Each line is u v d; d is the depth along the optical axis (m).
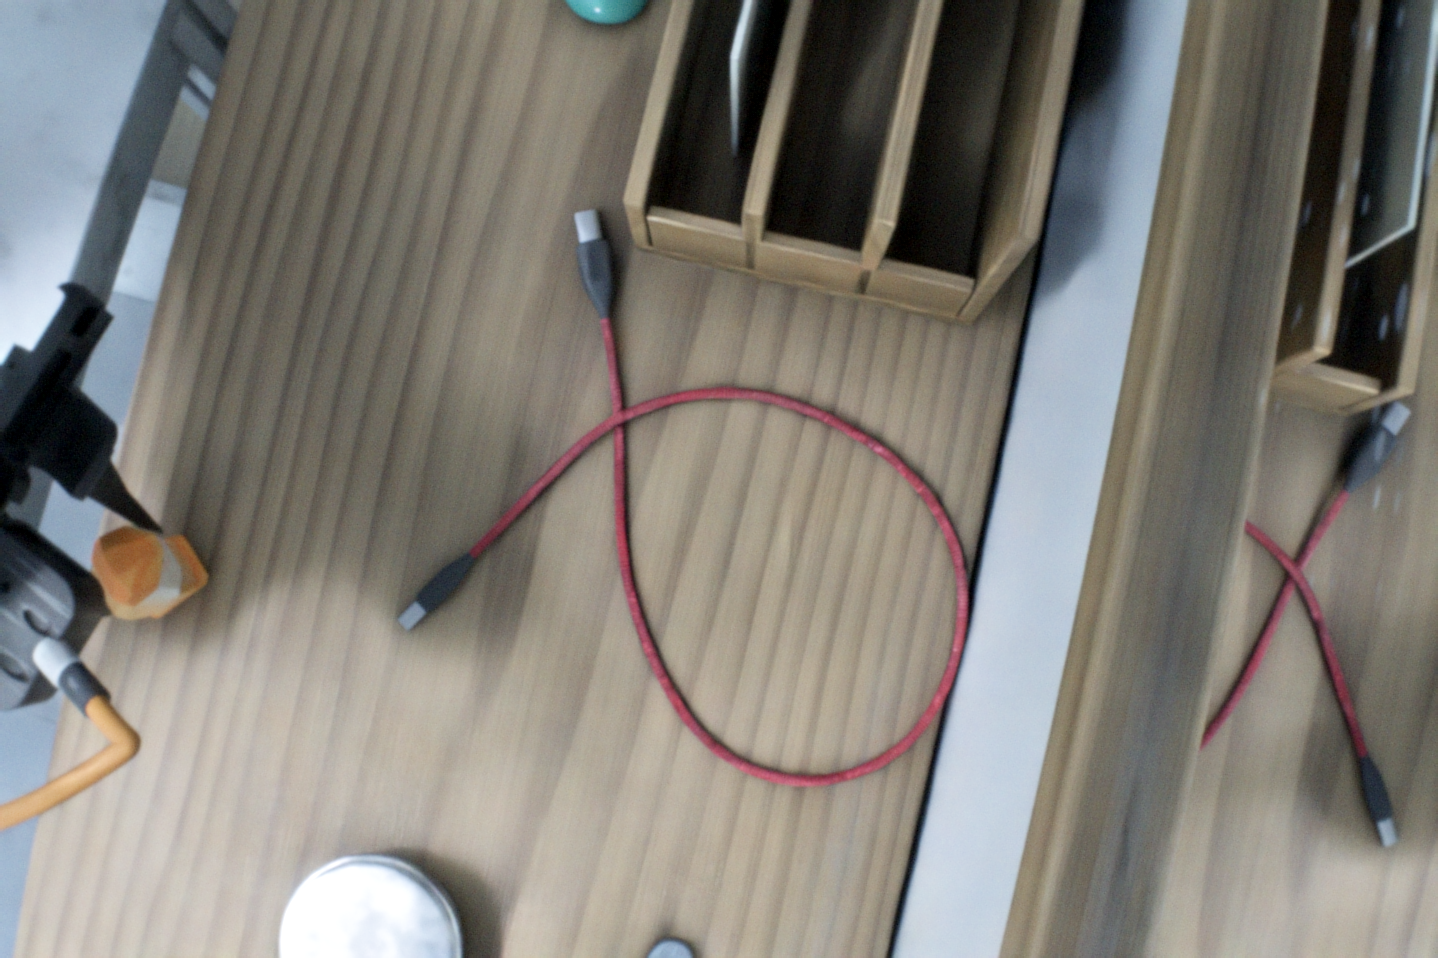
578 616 0.625
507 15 0.646
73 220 0.686
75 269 0.686
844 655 0.624
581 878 0.616
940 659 0.624
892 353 0.634
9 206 0.687
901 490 0.629
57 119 0.690
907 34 0.582
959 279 0.576
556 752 0.620
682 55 0.573
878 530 0.628
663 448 0.630
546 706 0.622
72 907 0.614
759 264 0.610
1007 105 0.596
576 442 0.625
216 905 0.614
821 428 0.631
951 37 0.633
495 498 0.629
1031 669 0.480
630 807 0.618
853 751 0.620
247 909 0.614
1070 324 0.547
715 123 0.630
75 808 0.617
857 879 0.616
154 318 0.635
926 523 0.628
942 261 0.625
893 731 0.621
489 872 0.616
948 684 0.617
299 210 0.639
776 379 0.633
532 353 0.634
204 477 0.629
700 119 0.630
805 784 0.614
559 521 0.628
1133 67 0.523
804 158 0.629
